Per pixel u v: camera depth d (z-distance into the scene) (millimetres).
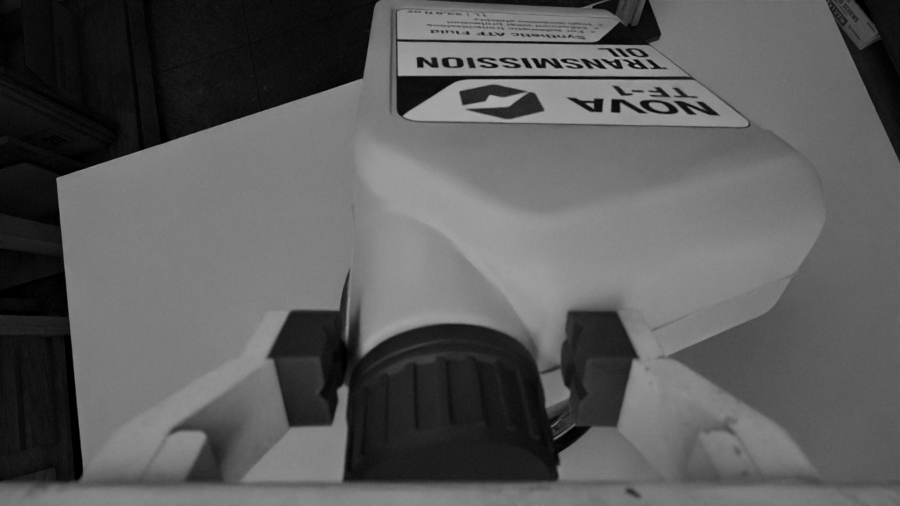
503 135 140
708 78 534
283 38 1670
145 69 1578
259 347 90
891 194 488
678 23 549
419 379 87
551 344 107
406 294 101
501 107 159
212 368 567
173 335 581
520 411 86
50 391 1328
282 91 1637
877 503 55
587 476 488
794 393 472
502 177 121
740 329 489
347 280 398
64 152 1455
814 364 474
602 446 491
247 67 1673
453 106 157
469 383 85
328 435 534
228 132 614
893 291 474
